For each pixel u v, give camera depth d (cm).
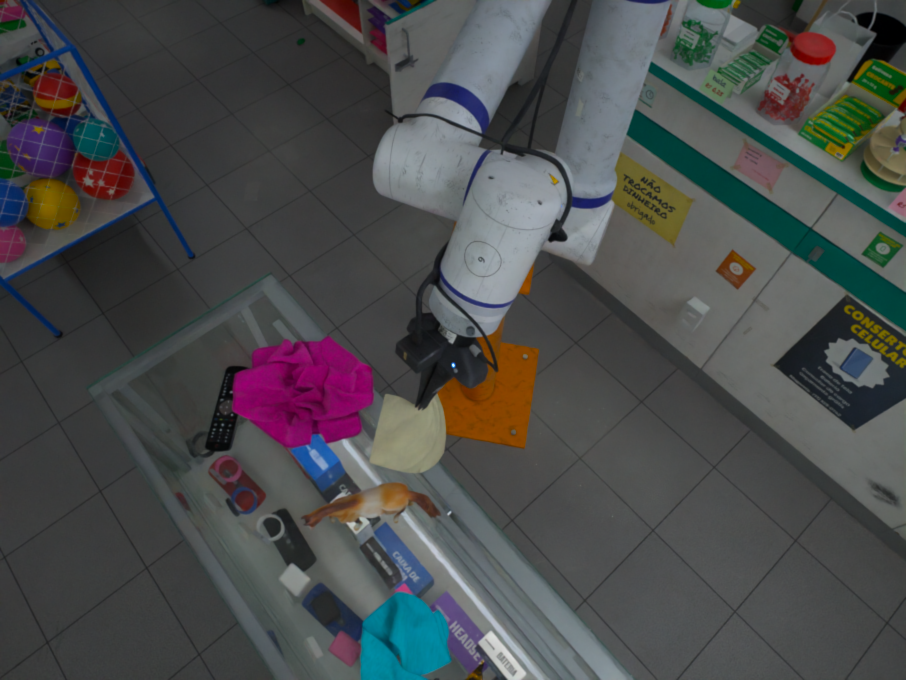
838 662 194.4
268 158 299.0
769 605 202.4
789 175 159.1
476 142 84.4
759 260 182.4
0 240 210.1
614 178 133.6
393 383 240.8
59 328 251.9
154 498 218.3
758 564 208.7
